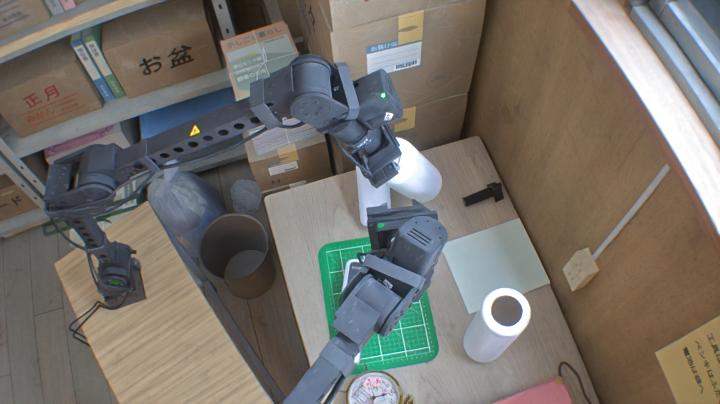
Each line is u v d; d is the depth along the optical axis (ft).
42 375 6.172
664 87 2.059
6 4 4.139
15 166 5.699
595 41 2.221
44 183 6.761
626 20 2.229
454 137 4.796
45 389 6.091
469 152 4.510
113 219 6.205
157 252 4.483
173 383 3.993
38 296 6.656
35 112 5.371
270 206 4.323
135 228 4.585
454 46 3.749
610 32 2.192
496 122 4.226
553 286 4.023
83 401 6.044
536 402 3.149
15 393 6.046
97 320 4.215
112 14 4.551
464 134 5.056
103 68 5.357
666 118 1.989
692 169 1.885
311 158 5.128
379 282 2.512
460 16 3.501
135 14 5.302
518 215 4.338
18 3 4.196
